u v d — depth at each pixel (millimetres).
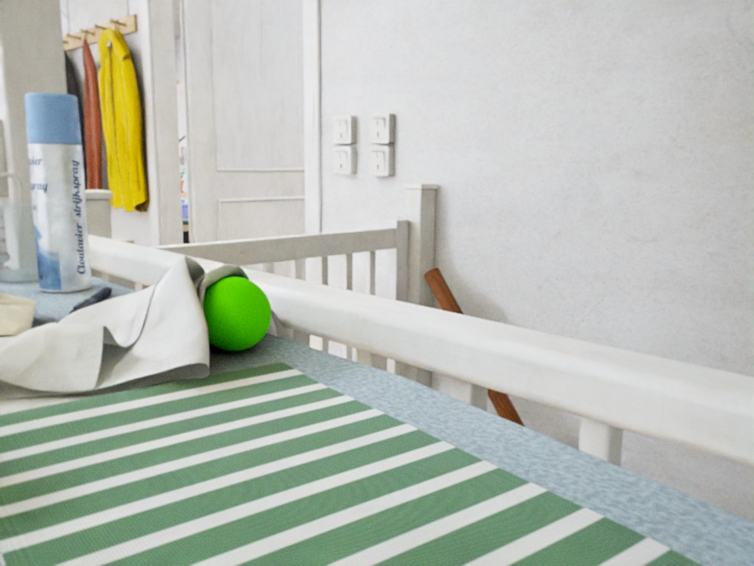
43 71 1134
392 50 1892
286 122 3355
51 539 269
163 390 435
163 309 521
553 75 1547
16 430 371
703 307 1370
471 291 1794
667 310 1424
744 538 289
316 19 2083
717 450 384
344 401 427
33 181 773
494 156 1690
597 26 1458
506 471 333
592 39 1470
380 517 288
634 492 329
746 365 1325
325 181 2166
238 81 3138
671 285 1411
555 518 289
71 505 295
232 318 531
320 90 2128
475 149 1729
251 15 3137
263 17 3183
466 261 1794
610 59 1447
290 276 3505
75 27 3411
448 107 1775
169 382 450
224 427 382
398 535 274
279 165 3362
